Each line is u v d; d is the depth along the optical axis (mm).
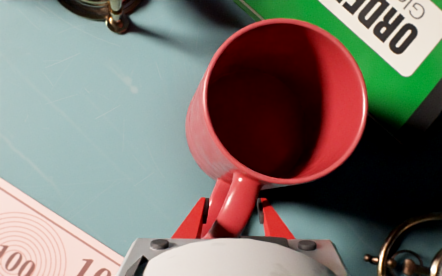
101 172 348
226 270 111
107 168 349
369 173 373
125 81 358
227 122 360
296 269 118
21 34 352
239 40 281
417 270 356
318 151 327
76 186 345
